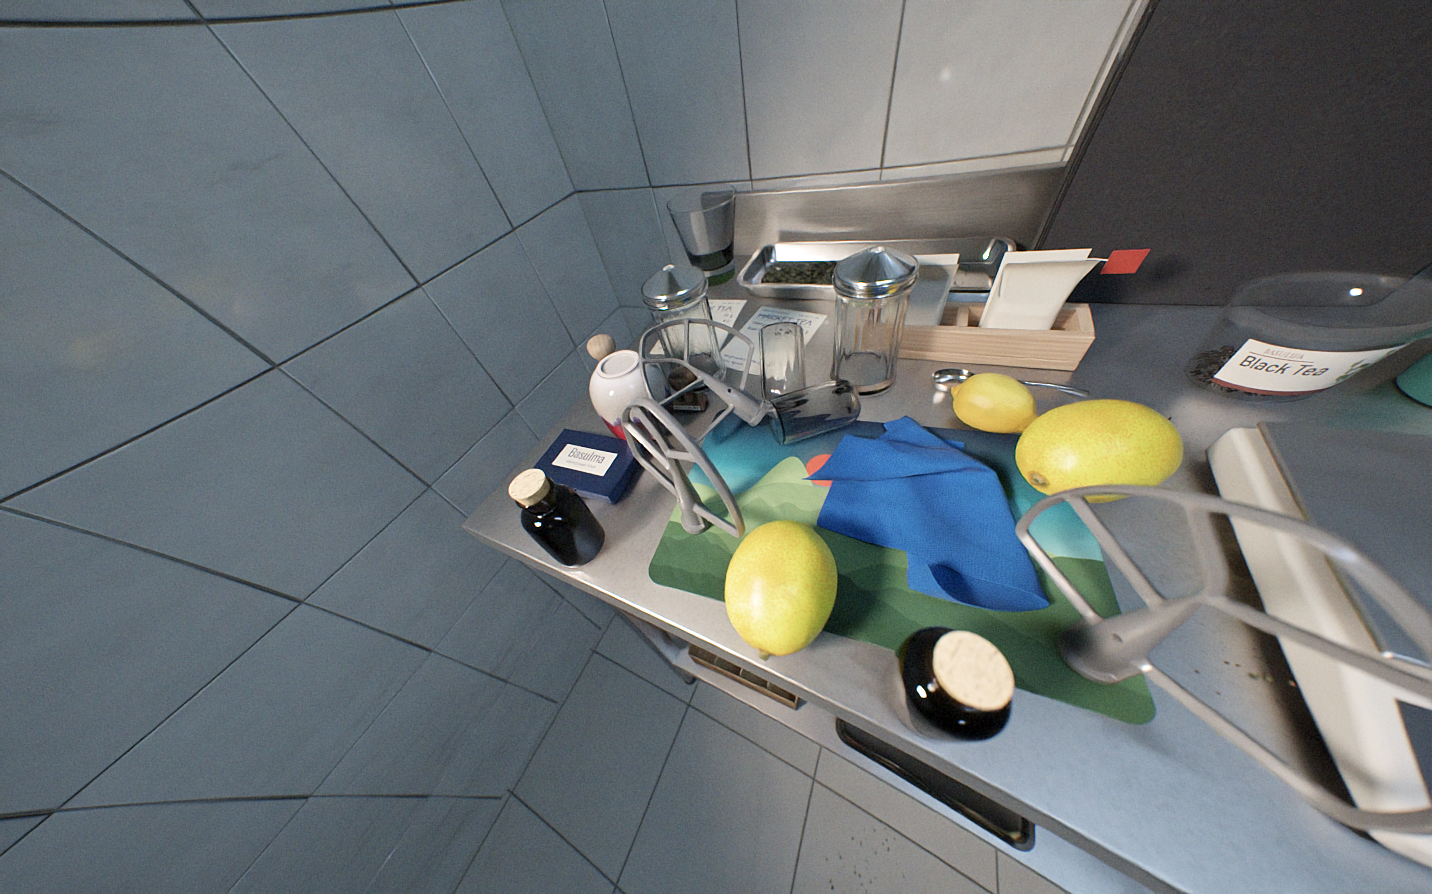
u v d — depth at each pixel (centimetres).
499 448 79.4
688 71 60.3
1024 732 24.3
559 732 108.7
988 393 35.6
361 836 73.9
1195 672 25.0
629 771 100.3
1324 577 24.2
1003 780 23.2
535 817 98.5
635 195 77.9
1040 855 66.8
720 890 85.2
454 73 61.4
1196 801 22.0
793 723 82.1
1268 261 40.4
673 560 35.2
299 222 50.4
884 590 30.3
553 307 83.8
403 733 75.5
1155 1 33.8
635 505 40.5
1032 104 48.8
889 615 29.2
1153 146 38.2
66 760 46.5
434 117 60.1
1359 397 34.7
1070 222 43.6
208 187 44.9
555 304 84.1
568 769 103.1
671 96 63.5
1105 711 24.1
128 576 46.0
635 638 120.8
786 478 38.8
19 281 38.7
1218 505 16.7
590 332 94.4
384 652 69.1
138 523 45.6
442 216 62.9
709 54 57.9
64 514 42.4
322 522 57.9
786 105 58.0
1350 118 34.2
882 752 76.8
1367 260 38.5
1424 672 21.5
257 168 47.3
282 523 54.5
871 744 77.8
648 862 89.8
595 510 41.1
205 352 46.5
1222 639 25.9
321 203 51.7
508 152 69.9
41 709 44.5
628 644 120.0
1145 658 22.4
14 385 39.3
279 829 63.3
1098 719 24.2
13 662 42.7
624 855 91.2
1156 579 28.3
